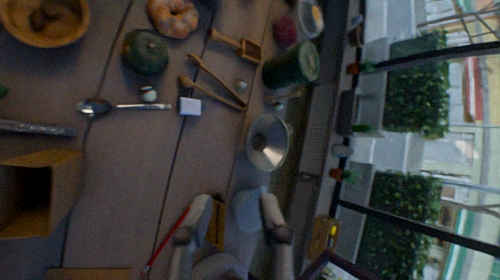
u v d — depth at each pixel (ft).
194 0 1.018
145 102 0.919
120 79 0.836
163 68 0.856
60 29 0.649
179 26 0.902
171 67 0.983
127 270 0.911
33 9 0.573
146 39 0.758
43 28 0.610
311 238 4.173
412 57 3.719
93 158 0.798
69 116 0.725
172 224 1.070
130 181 0.908
